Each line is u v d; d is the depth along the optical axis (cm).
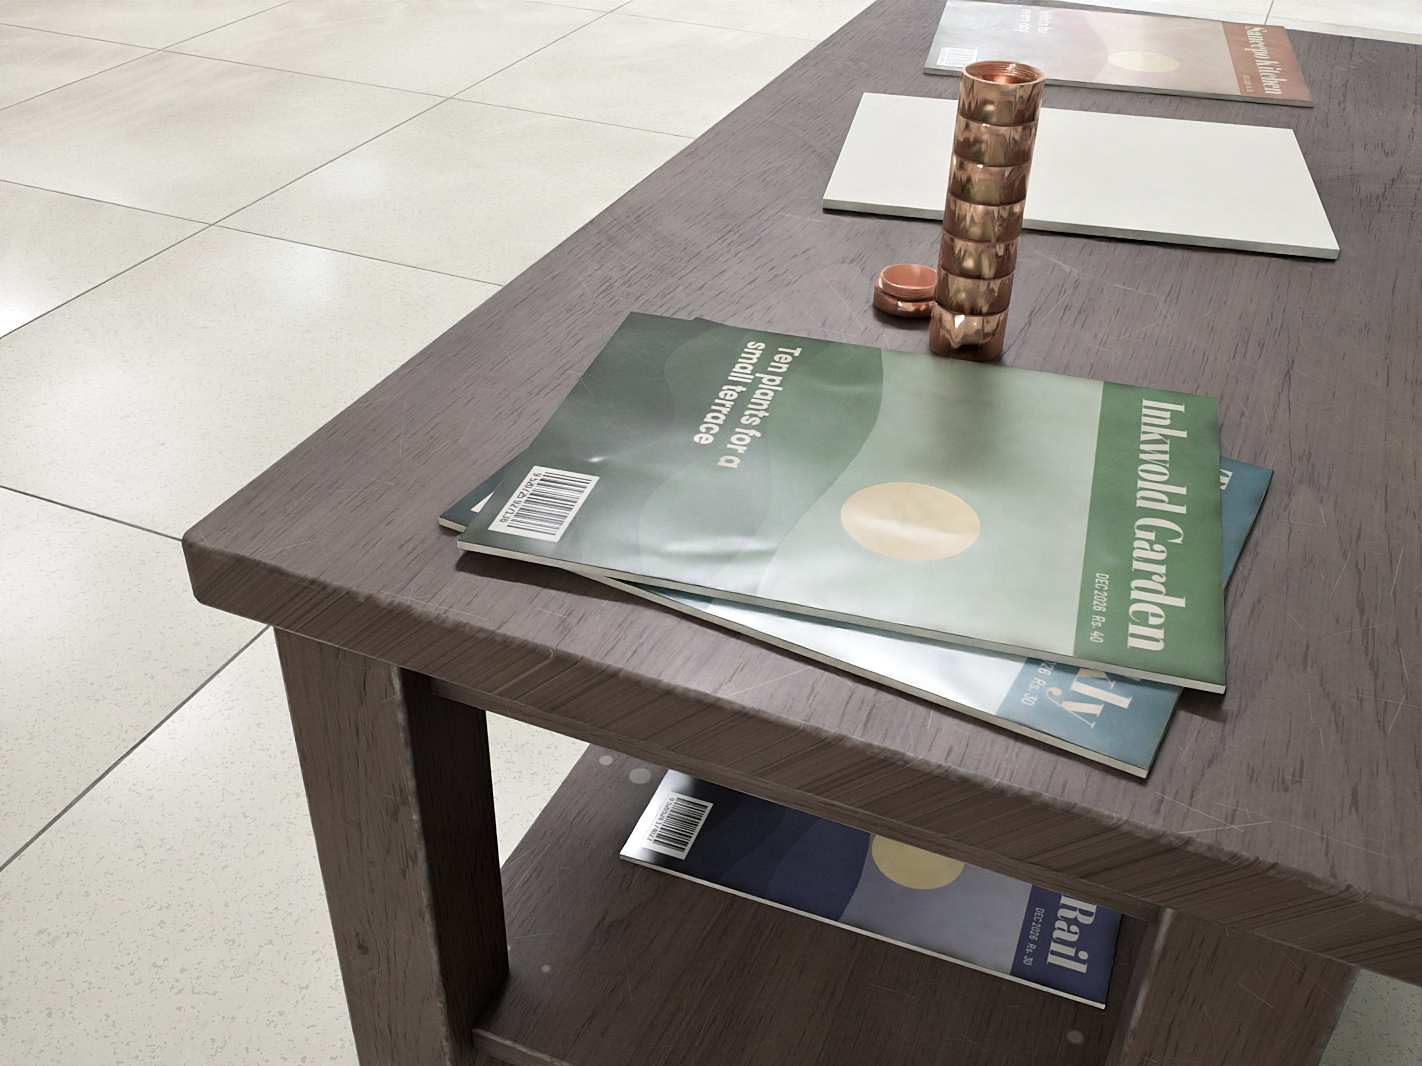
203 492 134.5
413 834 59.7
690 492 54.2
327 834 62.3
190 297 169.2
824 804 51.8
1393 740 44.7
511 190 199.7
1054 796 42.4
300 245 182.4
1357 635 49.1
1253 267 74.8
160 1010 86.9
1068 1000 72.2
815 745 44.8
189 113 223.8
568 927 75.3
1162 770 43.4
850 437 57.9
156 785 102.6
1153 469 56.3
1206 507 54.1
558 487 54.3
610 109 229.8
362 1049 71.5
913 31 111.0
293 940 91.5
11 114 221.6
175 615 119.0
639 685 46.5
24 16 267.3
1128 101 97.6
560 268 72.8
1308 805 42.3
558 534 51.7
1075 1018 71.3
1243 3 294.7
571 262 73.5
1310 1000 44.9
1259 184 83.1
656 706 46.7
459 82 239.8
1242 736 44.7
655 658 47.2
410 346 160.0
